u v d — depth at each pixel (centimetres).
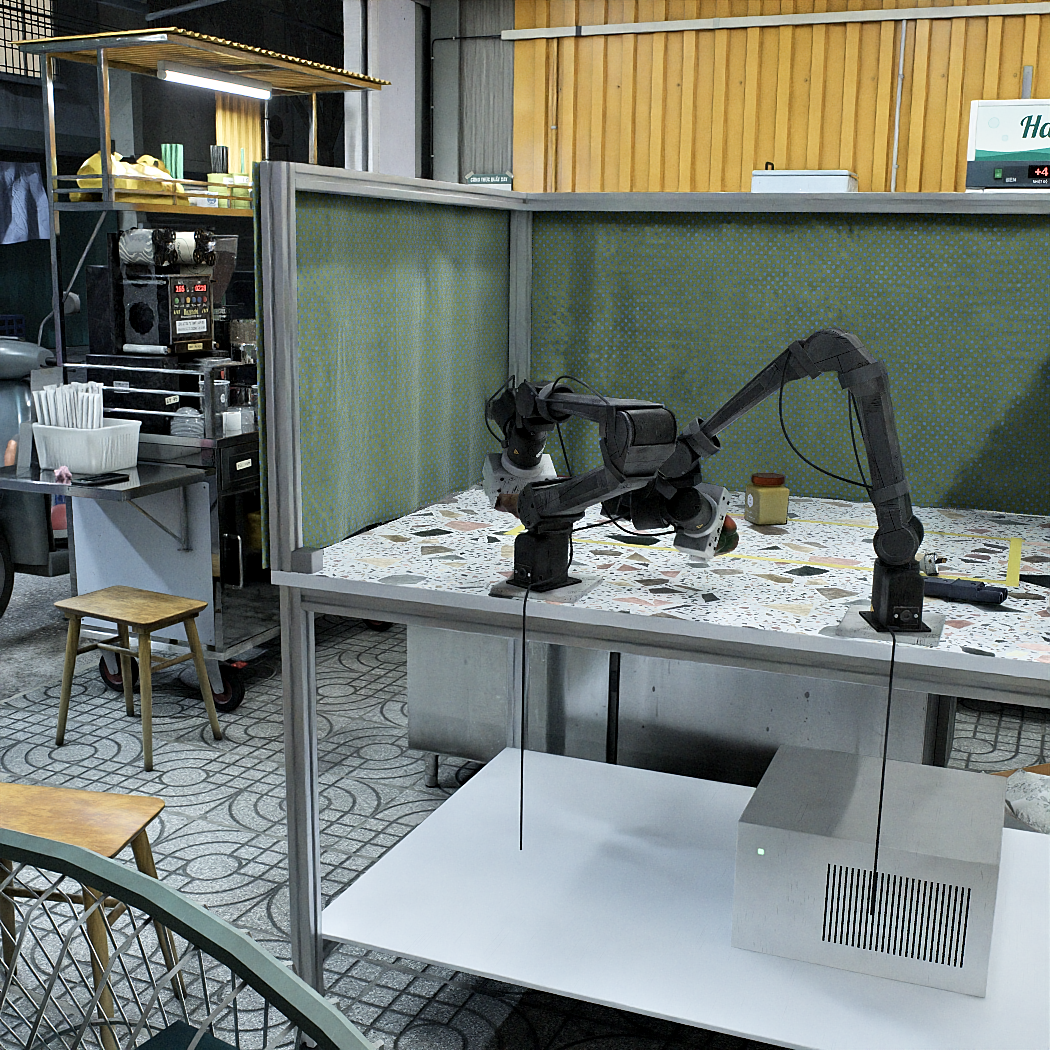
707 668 308.5
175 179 399.0
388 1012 243.7
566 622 193.6
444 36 526.3
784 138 479.4
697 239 281.6
